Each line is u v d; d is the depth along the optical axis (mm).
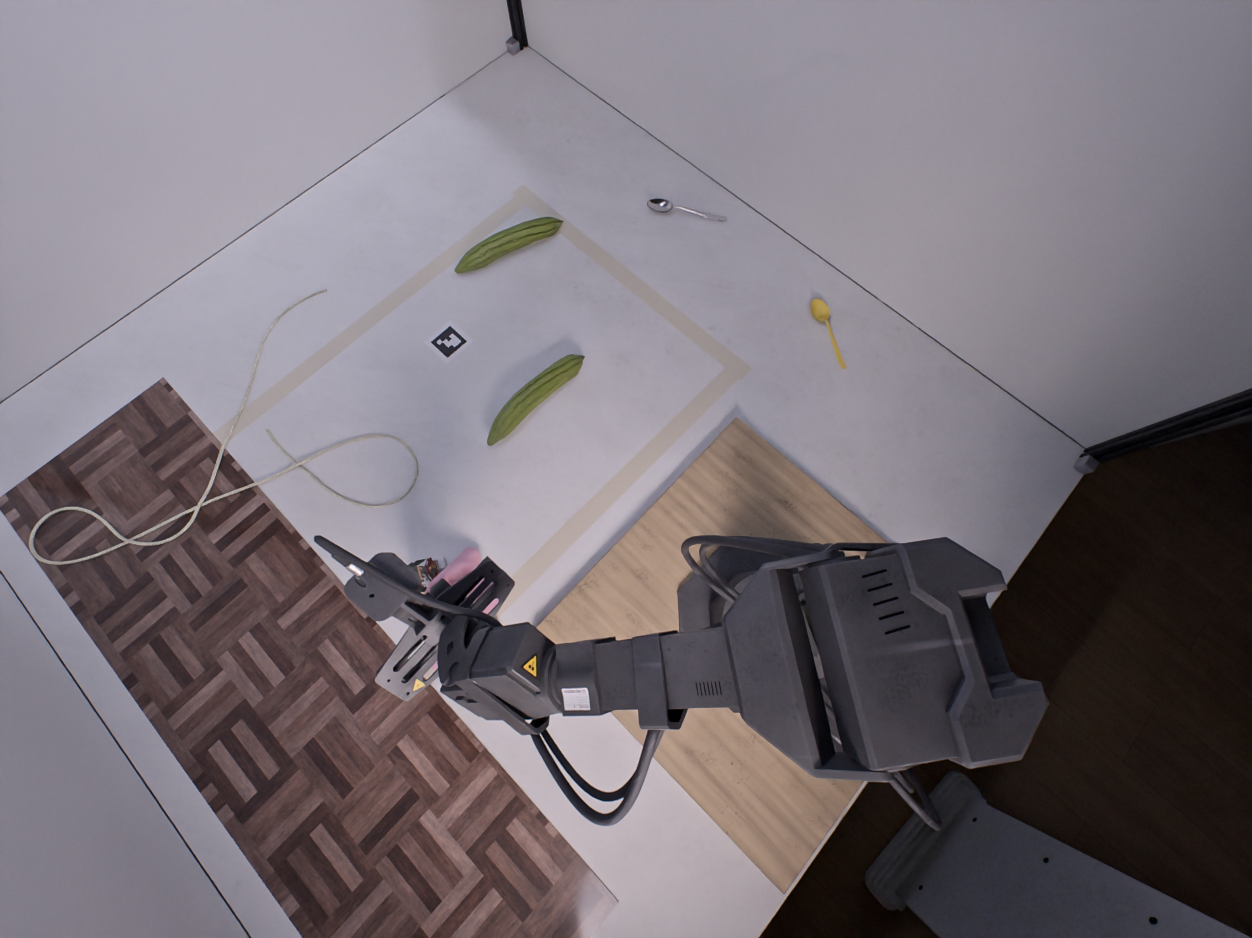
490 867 588
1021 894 954
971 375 784
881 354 793
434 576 644
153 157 698
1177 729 1335
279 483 724
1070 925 854
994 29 494
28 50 557
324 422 753
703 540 378
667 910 579
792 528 694
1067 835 1262
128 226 729
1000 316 698
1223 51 407
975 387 778
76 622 667
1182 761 1313
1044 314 654
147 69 636
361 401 763
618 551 683
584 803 333
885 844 1253
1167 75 437
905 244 722
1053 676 1371
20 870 460
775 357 790
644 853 595
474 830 599
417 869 587
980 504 723
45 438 742
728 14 668
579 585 669
